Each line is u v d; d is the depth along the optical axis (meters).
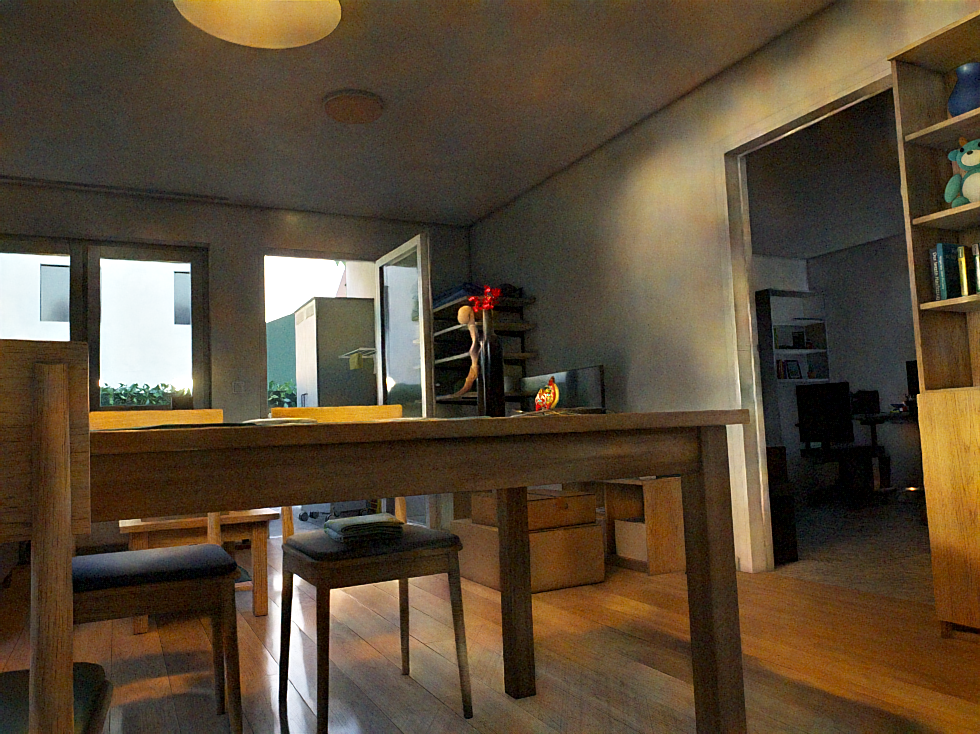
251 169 4.736
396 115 4.017
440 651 2.455
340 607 3.137
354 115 3.816
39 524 0.586
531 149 4.592
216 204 5.379
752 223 6.565
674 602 2.985
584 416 1.211
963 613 2.300
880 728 1.718
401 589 2.220
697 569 1.367
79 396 0.602
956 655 2.204
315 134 4.227
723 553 1.357
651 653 2.342
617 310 4.429
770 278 7.870
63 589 0.602
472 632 2.668
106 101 3.712
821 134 4.543
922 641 2.350
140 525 2.827
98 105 3.753
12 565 3.593
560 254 4.997
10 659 2.570
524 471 1.197
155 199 5.196
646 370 4.187
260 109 3.875
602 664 2.255
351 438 1.033
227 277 5.367
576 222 4.823
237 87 3.622
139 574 1.559
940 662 2.151
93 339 5.059
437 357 5.779
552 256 5.089
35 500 0.585
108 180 4.828
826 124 4.389
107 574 1.565
